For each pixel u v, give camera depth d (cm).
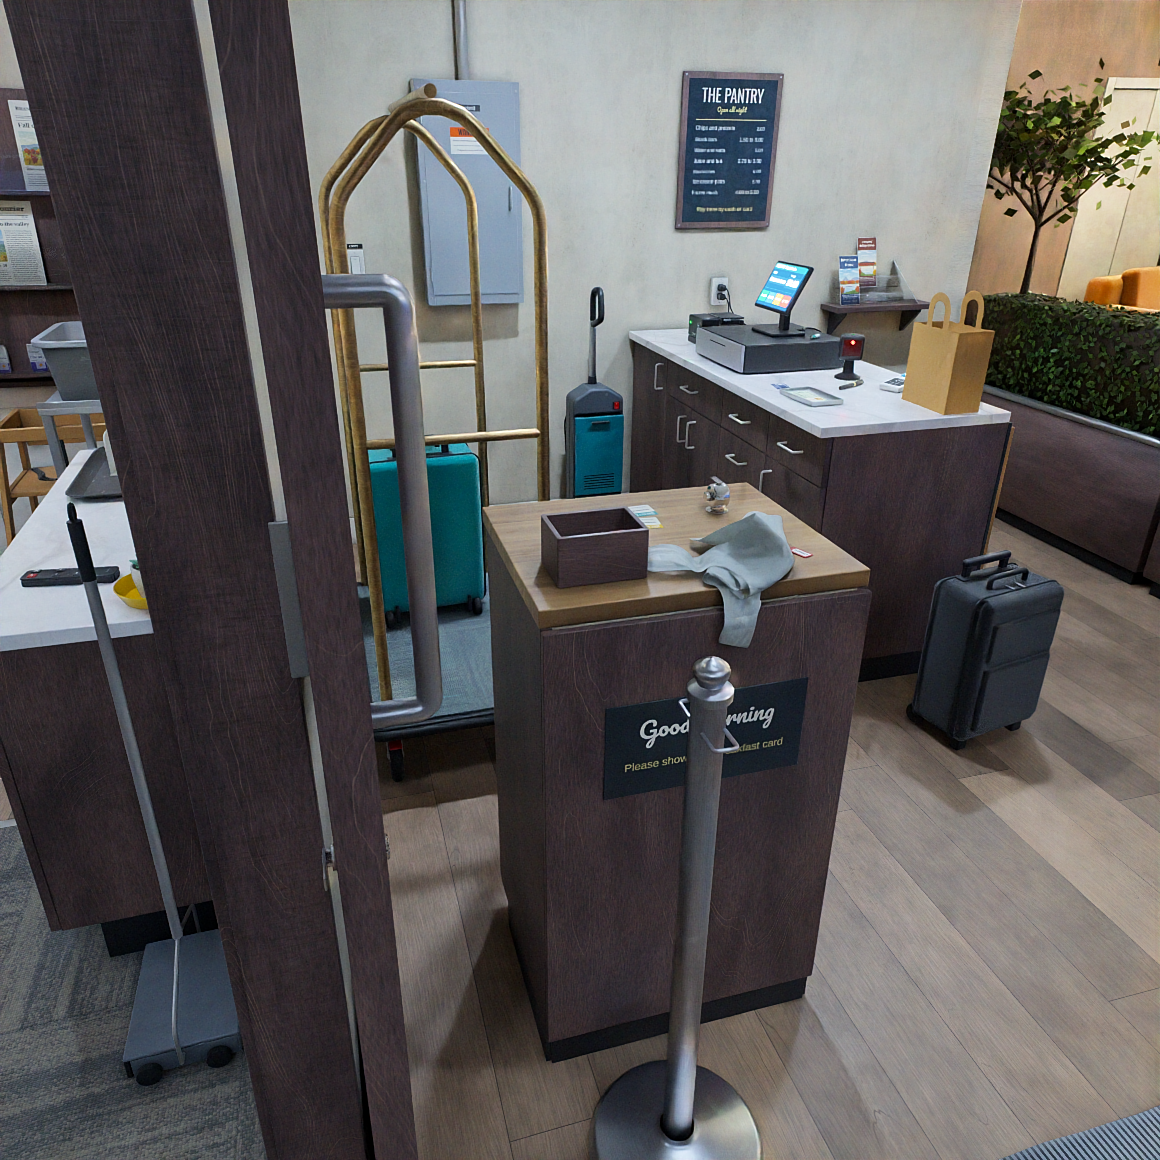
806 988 189.0
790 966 180.2
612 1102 162.4
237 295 85.9
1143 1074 173.1
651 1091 163.6
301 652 68.5
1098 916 208.4
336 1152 139.0
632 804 150.4
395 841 228.4
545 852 149.5
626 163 373.1
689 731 121.0
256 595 98.6
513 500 420.8
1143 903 212.3
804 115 386.1
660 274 396.4
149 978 182.6
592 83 357.1
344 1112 135.9
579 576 138.6
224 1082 169.4
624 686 139.8
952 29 389.4
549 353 396.7
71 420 338.9
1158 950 199.9
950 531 284.7
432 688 73.7
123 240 81.5
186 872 192.2
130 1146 158.9
